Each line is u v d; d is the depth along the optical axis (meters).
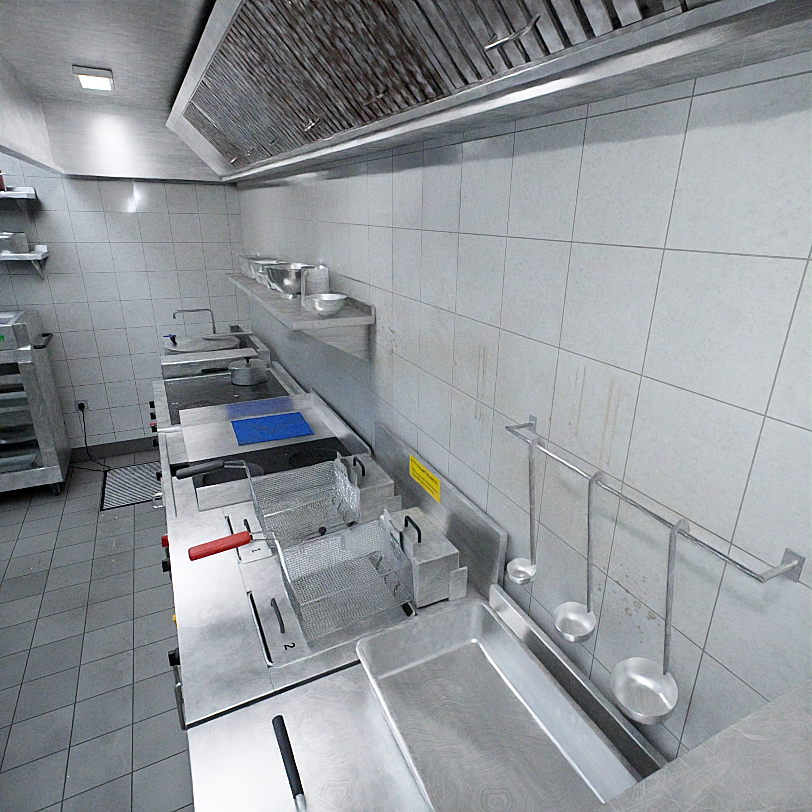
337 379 2.371
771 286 0.670
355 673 1.145
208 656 1.184
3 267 3.457
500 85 0.883
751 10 0.547
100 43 2.109
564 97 0.838
